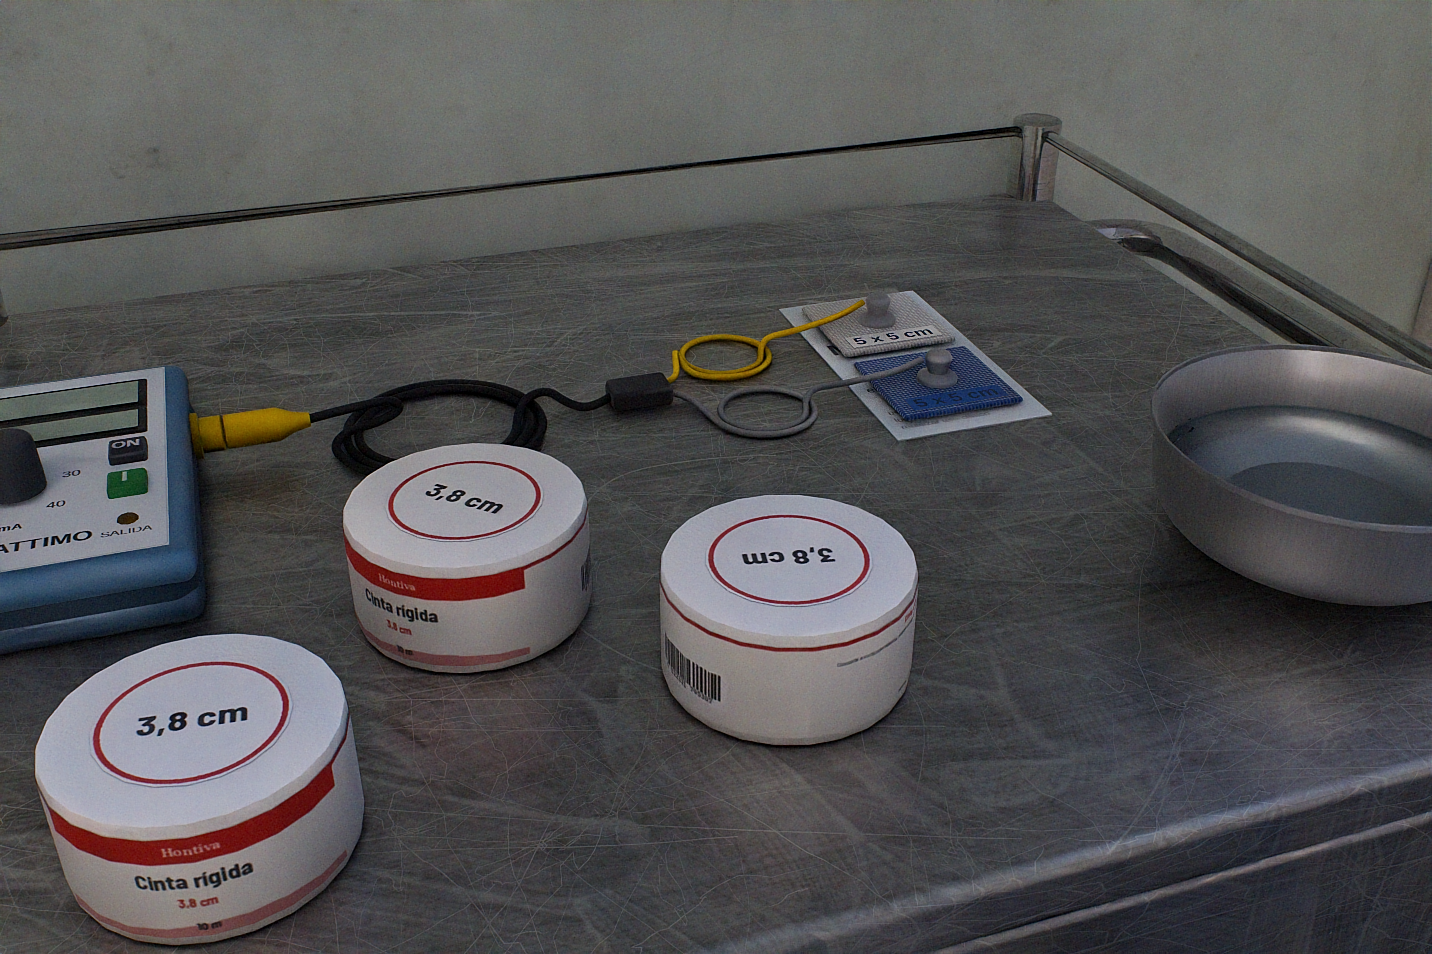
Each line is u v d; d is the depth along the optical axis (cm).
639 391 56.4
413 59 72.9
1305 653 43.5
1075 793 38.4
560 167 78.1
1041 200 76.8
